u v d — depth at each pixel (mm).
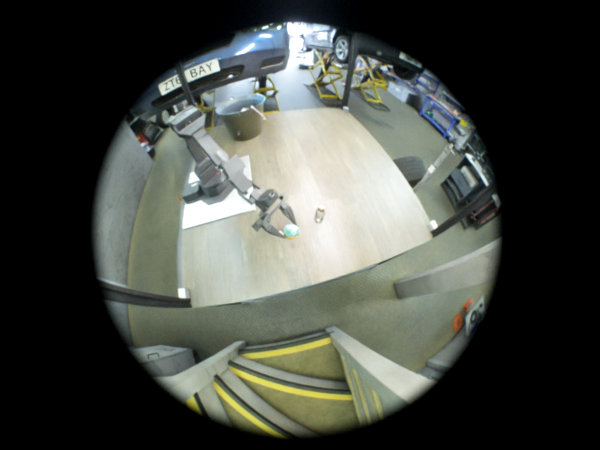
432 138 2661
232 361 760
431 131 2856
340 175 785
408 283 1130
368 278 1394
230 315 1250
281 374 829
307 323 1239
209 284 559
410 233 652
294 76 4101
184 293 504
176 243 1523
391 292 1328
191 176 781
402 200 730
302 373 883
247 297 545
